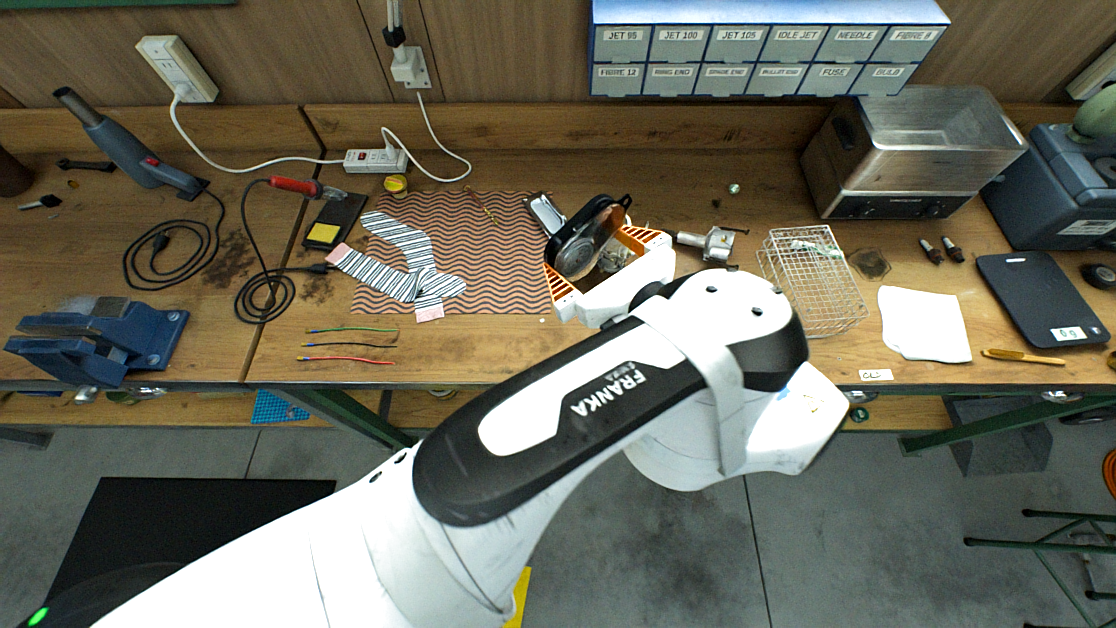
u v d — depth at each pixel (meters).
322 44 0.882
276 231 0.978
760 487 1.533
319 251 0.951
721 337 0.241
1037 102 0.980
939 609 1.356
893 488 1.525
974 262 0.917
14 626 1.360
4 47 0.886
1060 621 1.335
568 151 1.087
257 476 1.569
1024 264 0.892
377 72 0.936
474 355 0.830
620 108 0.988
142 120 1.022
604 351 0.238
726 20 0.712
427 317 0.867
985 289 0.886
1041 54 0.883
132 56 0.904
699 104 0.984
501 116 1.009
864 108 0.907
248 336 0.855
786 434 0.319
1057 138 0.851
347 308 0.882
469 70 0.930
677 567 1.421
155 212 1.010
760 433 0.321
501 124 1.029
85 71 0.934
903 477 1.542
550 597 1.386
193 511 1.513
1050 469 1.547
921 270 0.909
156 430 1.652
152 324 0.839
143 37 0.856
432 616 0.183
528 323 0.861
